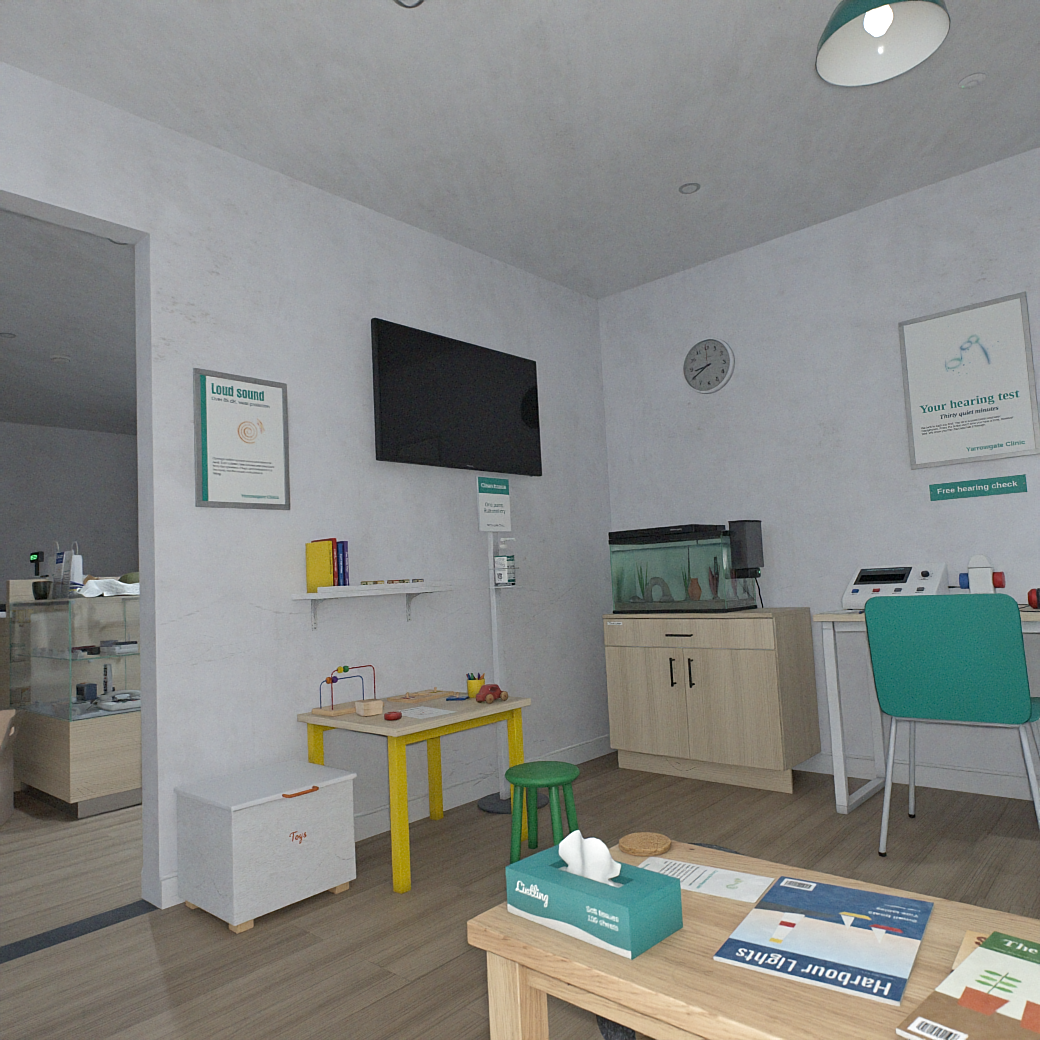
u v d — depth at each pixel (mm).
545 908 1060
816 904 1074
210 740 2457
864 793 2983
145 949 2035
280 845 2199
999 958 886
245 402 2641
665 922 1010
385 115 2523
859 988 857
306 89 2371
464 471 3413
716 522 3797
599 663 4029
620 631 3637
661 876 1052
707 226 3460
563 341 4041
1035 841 2475
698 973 916
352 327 3022
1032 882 2169
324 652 2798
